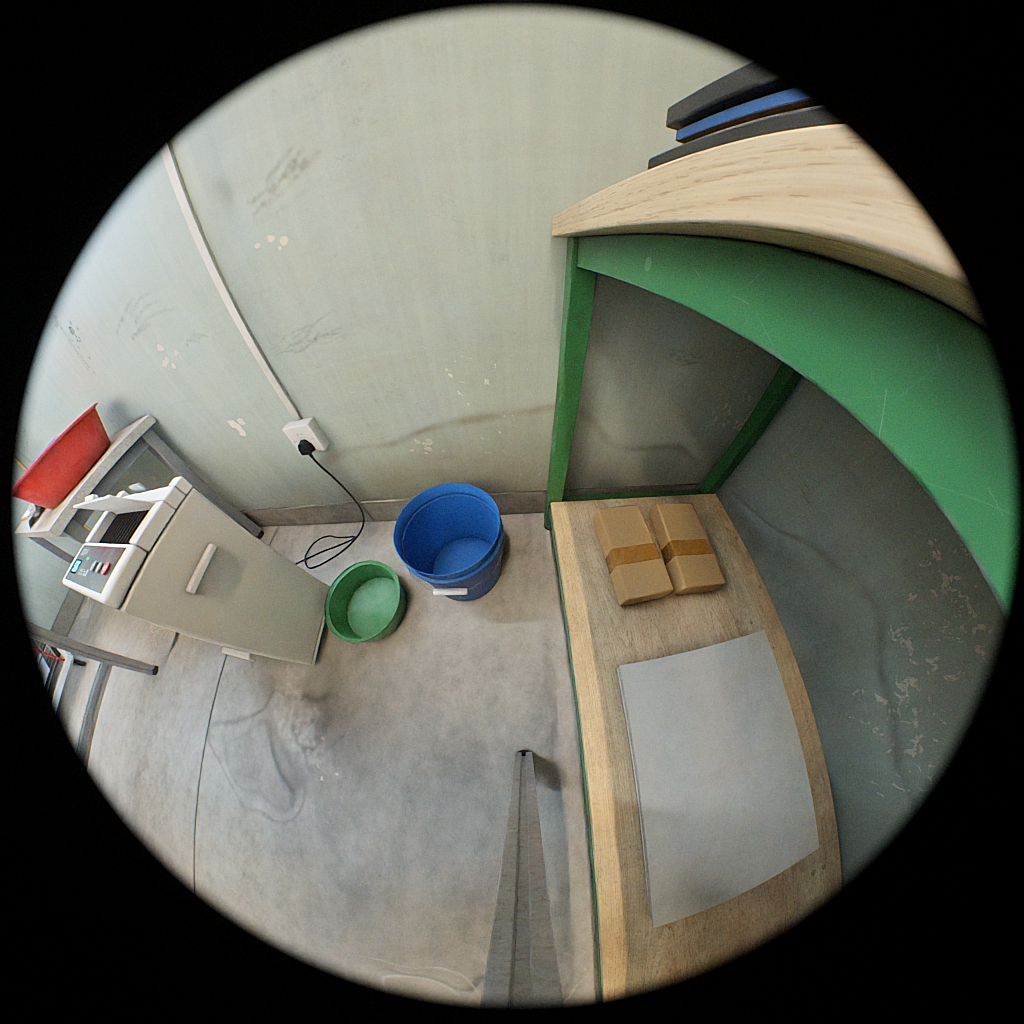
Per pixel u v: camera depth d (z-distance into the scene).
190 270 0.211
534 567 0.771
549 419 0.591
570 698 0.547
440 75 0.108
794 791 0.227
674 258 0.110
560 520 0.683
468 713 0.530
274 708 0.489
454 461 0.684
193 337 0.303
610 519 0.614
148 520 0.217
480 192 0.244
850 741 0.238
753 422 0.520
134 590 0.182
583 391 0.533
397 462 0.671
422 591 0.728
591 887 0.268
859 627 0.294
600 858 0.243
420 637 0.645
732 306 0.083
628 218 0.104
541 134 0.181
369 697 0.541
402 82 0.107
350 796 0.385
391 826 0.353
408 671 0.588
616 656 0.471
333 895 0.215
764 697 0.354
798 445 0.454
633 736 0.352
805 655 0.411
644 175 0.077
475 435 0.618
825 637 0.369
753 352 0.432
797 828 0.179
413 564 0.605
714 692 0.379
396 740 0.482
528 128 0.175
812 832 0.162
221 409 0.452
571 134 0.180
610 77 0.109
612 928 0.151
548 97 0.139
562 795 0.410
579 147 0.194
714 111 0.065
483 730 0.506
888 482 0.254
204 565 0.303
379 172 0.201
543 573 0.758
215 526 0.341
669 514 0.617
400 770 0.439
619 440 0.650
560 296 0.376
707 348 0.439
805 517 0.448
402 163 0.198
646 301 0.376
